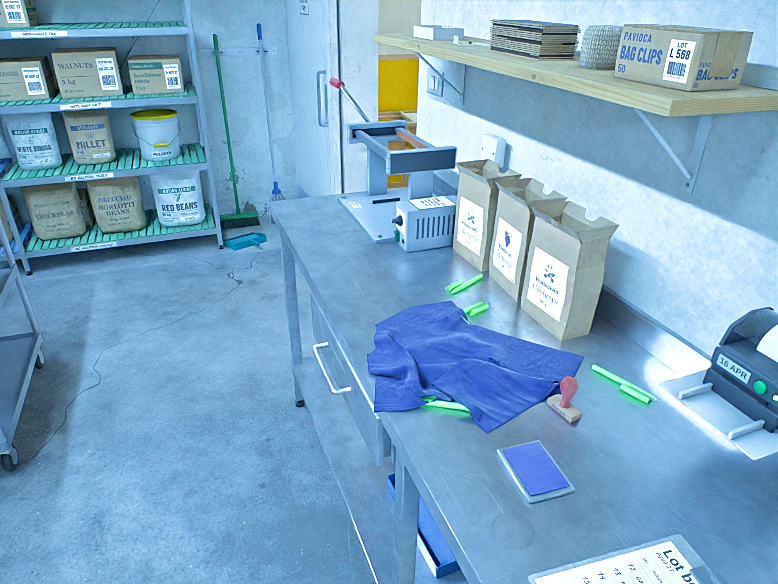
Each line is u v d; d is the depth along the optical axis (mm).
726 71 780
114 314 2917
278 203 1881
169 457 2040
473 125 1691
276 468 2006
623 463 868
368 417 1067
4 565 1636
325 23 2784
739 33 757
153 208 3883
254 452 2073
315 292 1378
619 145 1145
